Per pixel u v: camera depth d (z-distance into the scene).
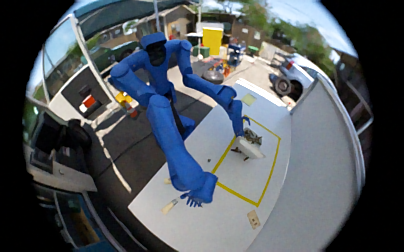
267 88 2.460
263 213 0.419
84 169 0.772
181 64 0.568
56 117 0.509
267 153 0.655
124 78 0.311
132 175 1.228
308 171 0.325
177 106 1.951
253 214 0.427
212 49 3.528
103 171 1.184
